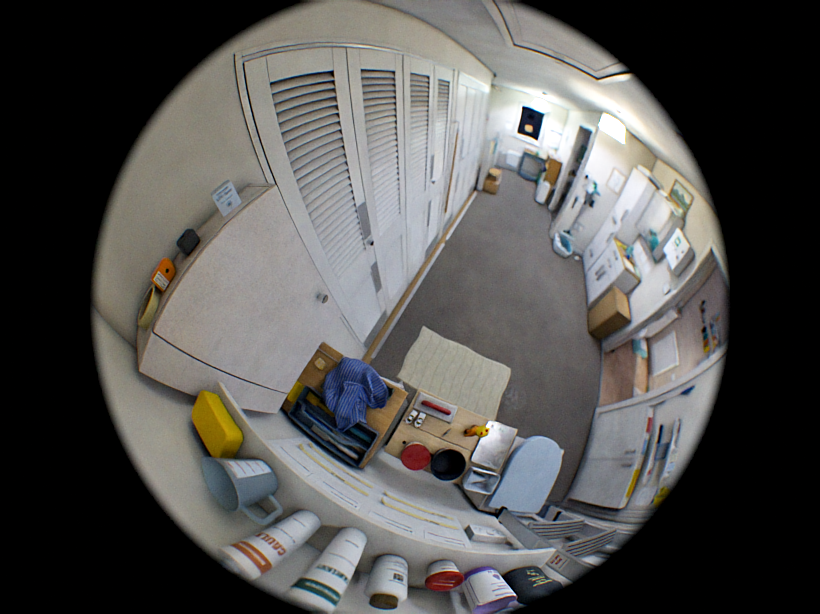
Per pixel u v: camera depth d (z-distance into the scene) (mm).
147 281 157
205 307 266
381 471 776
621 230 1405
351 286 1126
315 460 515
